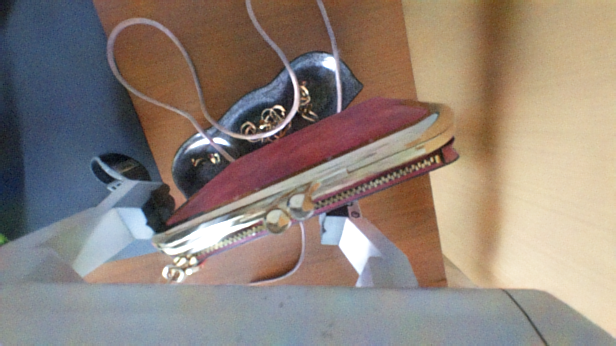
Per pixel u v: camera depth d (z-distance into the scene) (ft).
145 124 0.959
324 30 0.916
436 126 0.195
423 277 1.218
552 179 0.959
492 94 1.200
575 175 0.873
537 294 0.185
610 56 0.729
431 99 1.771
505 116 1.141
